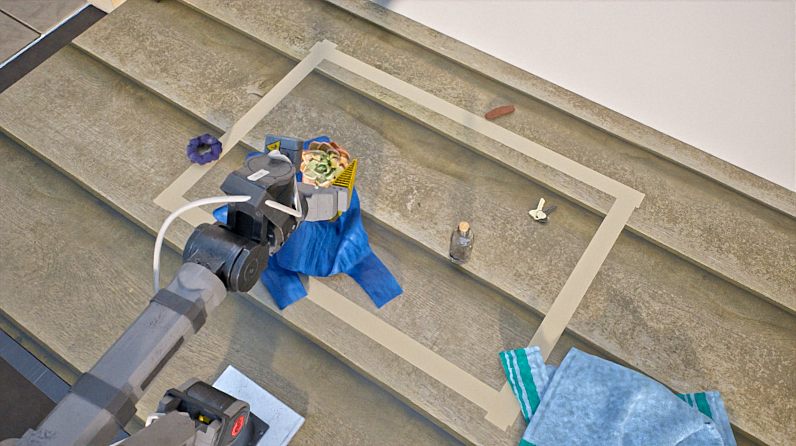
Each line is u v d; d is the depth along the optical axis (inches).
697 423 33.98
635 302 39.31
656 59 42.08
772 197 43.37
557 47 46.25
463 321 38.73
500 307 39.21
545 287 39.91
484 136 46.42
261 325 38.70
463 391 36.44
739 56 38.48
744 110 41.07
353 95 48.67
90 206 43.43
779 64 37.38
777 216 42.56
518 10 45.79
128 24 53.12
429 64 50.36
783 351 37.56
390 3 53.22
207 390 30.47
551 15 44.41
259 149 45.95
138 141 46.43
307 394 36.43
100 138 46.61
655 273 40.36
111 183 44.45
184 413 29.20
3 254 41.49
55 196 43.90
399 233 42.09
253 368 37.27
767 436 34.98
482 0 47.07
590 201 43.32
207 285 24.25
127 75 49.99
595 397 35.31
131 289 40.07
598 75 45.97
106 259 41.23
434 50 51.19
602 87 46.59
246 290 26.21
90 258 41.28
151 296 39.80
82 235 42.21
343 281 40.24
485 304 39.32
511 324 38.60
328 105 48.15
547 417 35.05
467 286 39.99
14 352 38.04
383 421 35.58
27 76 50.02
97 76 49.96
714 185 43.94
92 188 44.23
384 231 42.18
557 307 39.16
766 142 41.91
